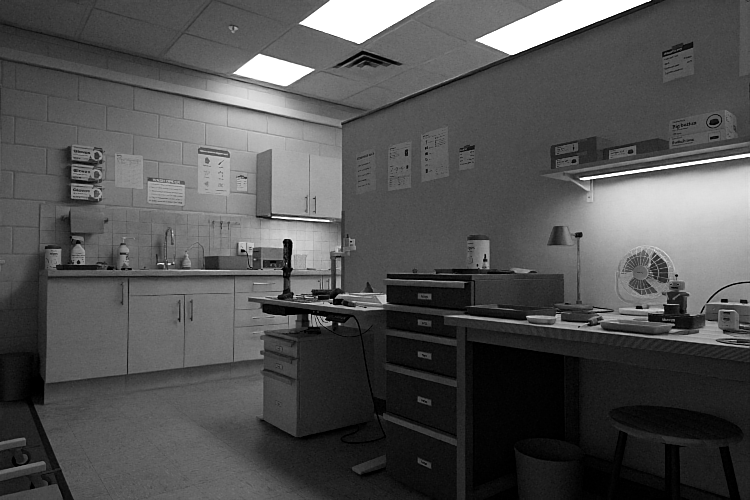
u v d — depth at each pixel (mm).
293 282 4526
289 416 2772
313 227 5329
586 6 3481
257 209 4927
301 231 5241
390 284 2184
